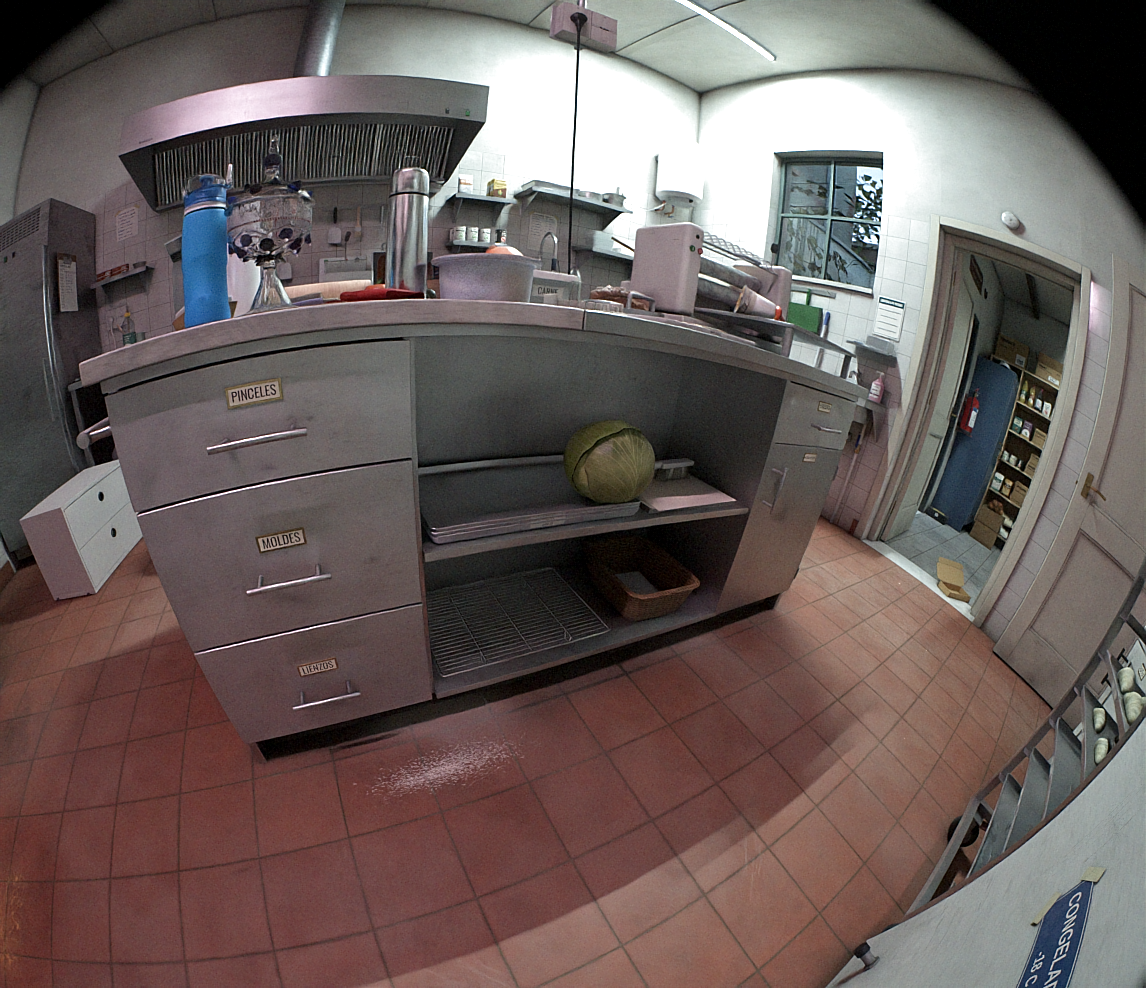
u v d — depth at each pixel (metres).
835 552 1.991
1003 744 0.909
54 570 1.162
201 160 1.097
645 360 1.057
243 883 0.634
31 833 0.523
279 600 0.651
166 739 0.860
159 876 0.589
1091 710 0.330
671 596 1.154
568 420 1.084
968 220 0.754
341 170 1.502
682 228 0.807
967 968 0.181
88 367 0.307
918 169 0.806
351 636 0.756
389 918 0.639
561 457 1.117
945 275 1.128
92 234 0.986
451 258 0.497
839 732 1.021
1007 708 1.050
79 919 0.435
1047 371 1.645
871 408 1.717
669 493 1.023
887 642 1.375
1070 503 0.820
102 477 1.312
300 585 0.610
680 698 1.123
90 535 1.254
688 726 1.046
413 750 0.948
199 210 0.325
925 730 1.005
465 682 0.974
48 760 0.697
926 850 0.683
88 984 0.335
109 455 1.745
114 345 1.536
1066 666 0.930
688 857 0.762
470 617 1.163
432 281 0.708
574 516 0.839
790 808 0.840
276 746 0.906
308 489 0.573
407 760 0.924
